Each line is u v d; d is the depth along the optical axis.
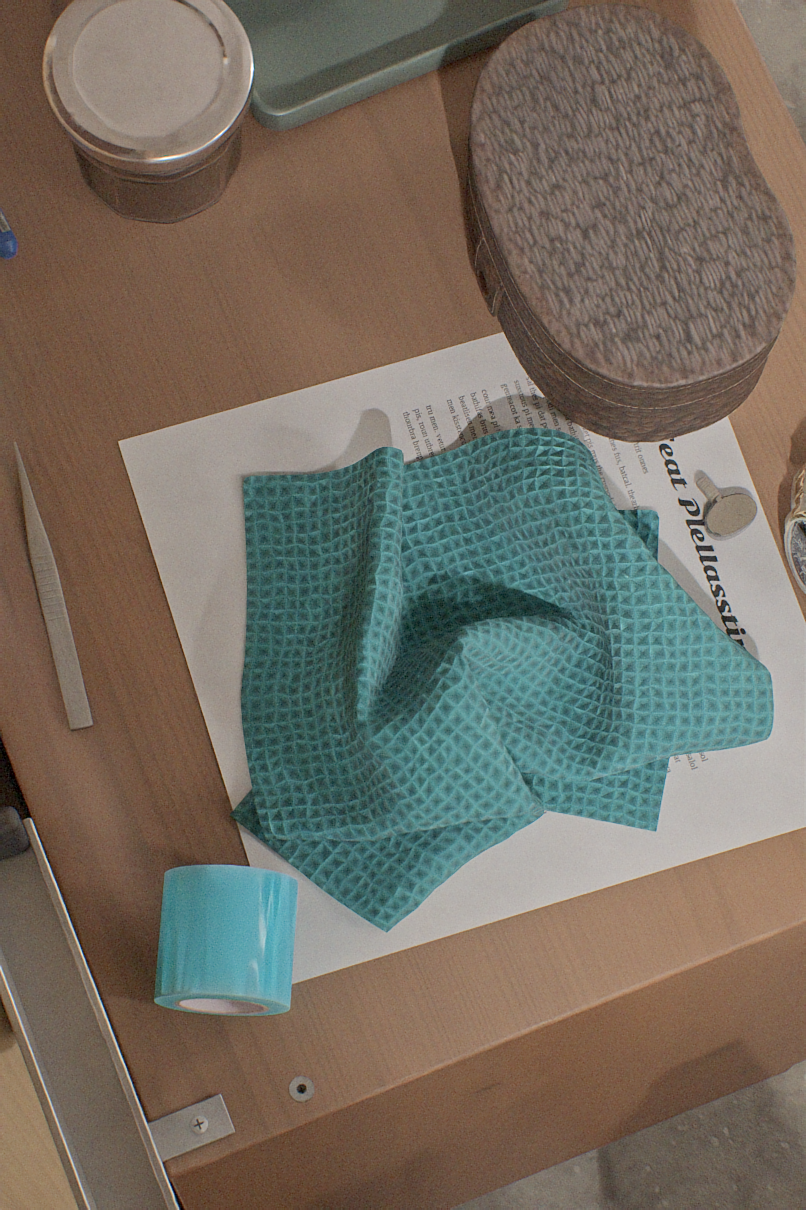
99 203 1.286
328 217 1.286
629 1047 1.432
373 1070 1.178
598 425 1.249
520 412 1.261
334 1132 1.276
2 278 1.274
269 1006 1.154
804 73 2.266
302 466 1.251
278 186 1.290
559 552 1.215
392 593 1.199
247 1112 1.172
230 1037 1.181
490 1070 1.291
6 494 1.245
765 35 2.274
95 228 1.282
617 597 1.194
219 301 1.274
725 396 1.232
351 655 1.193
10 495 1.245
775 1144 2.027
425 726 1.168
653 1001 1.290
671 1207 2.013
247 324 1.271
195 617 1.231
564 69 1.231
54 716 1.218
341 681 1.202
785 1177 2.020
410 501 1.245
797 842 1.209
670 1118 1.958
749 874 1.205
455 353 1.268
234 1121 1.171
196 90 1.212
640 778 1.212
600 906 1.200
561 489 1.209
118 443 1.253
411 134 1.299
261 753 1.210
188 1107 1.170
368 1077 1.177
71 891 1.196
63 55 1.215
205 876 1.148
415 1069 1.179
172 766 1.213
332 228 1.285
